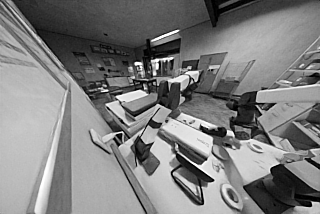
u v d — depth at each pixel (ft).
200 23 8.812
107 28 9.220
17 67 0.399
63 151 0.256
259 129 1.033
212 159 1.102
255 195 0.768
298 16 5.451
